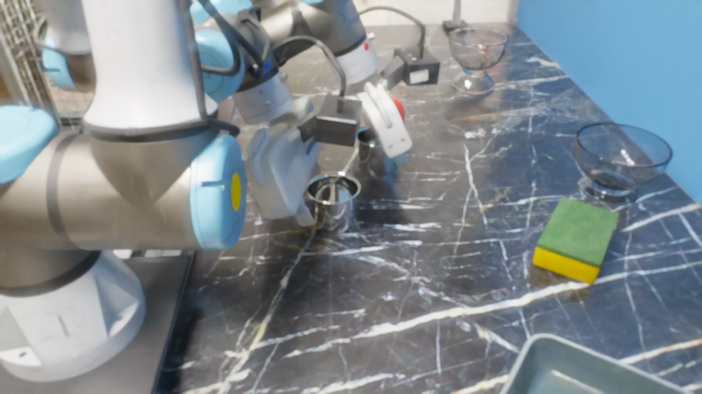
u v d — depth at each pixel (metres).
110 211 0.361
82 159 0.365
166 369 0.505
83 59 0.452
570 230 0.616
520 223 0.684
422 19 2.984
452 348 0.522
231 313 0.562
